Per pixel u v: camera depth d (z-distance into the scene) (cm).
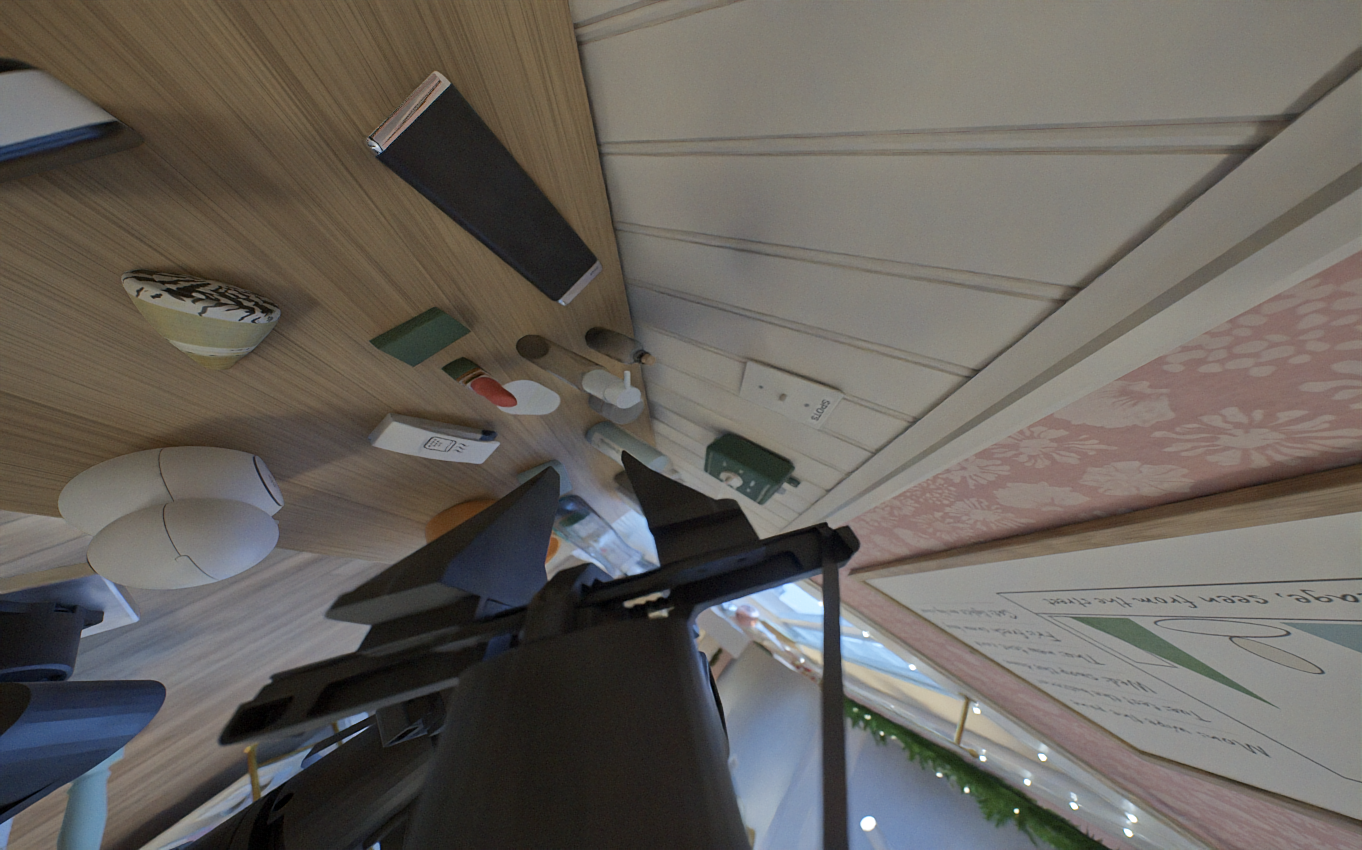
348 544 31.1
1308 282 11.4
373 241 18.7
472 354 27.2
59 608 18.4
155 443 18.0
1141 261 12.8
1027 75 11.8
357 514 29.6
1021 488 24.1
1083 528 22.3
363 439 25.6
